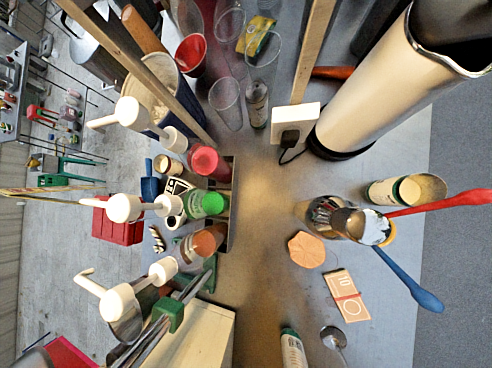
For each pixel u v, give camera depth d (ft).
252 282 1.206
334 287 0.985
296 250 1.033
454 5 0.332
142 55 1.581
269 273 1.162
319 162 1.068
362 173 0.979
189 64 1.398
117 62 1.414
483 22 0.320
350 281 0.956
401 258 0.899
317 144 1.005
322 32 0.355
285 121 0.642
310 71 0.466
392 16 0.575
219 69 1.374
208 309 1.231
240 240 1.251
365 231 0.383
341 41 1.042
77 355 1.320
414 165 0.892
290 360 0.860
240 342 1.225
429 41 0.359
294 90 0.552
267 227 1.178
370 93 0.541
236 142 1.291
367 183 0.968
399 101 0.499
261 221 1.196
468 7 0.323
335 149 0.912
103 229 3.429
